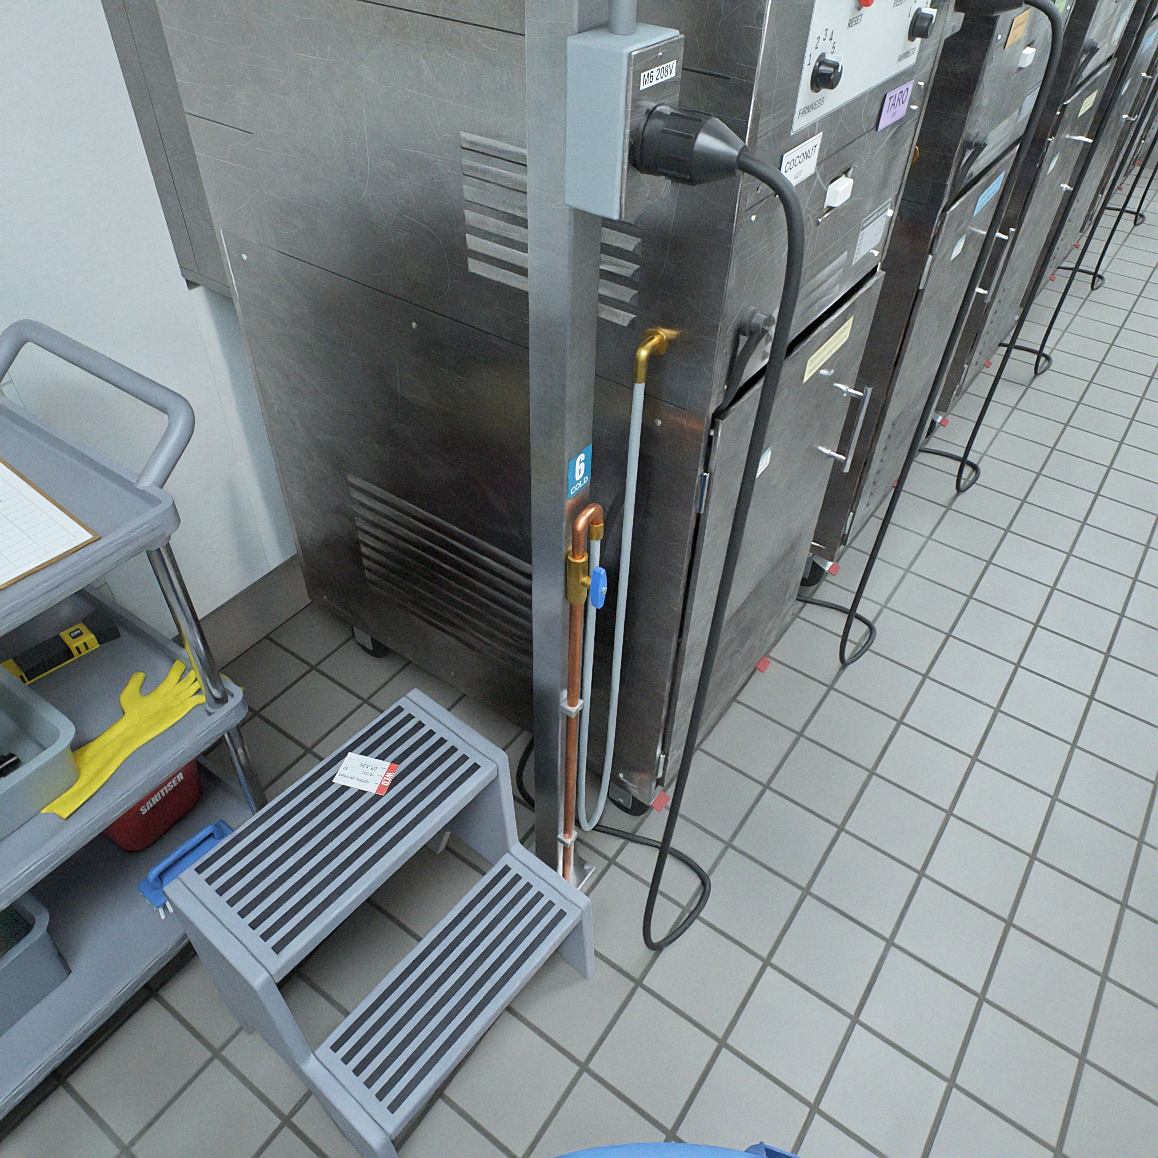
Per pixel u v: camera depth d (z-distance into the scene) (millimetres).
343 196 1134
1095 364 2980
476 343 1142
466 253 1065
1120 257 3617
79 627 1299
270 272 1314
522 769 1538
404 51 956
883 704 1896
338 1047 1170
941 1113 1334
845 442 1807
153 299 1443
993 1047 1402
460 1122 1306
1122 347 3072
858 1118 1324
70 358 1098
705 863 1616
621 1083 1349
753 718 1859
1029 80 1604
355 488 1511
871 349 1664
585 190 729
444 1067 1158
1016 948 1519
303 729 1808
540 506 1012
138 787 1115
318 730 1807
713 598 1276
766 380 763
